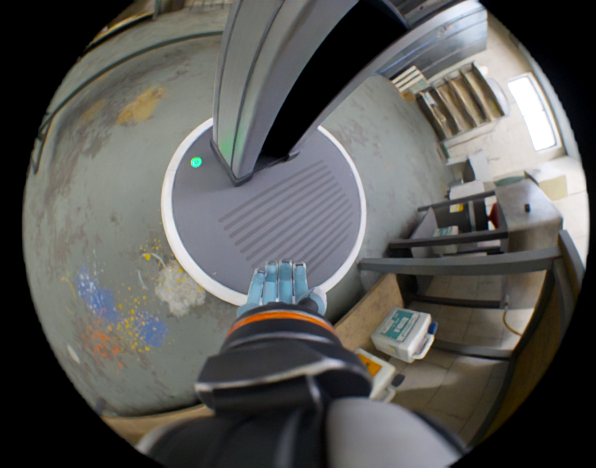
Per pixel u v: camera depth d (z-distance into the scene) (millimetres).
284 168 356
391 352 435
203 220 266
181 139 459
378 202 892
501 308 319
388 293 601
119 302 270
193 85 475
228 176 292
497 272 221
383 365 355
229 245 283
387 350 460
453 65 1075
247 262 294
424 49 862
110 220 297
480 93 1027
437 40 595
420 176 1302
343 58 140
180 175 251
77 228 184
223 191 290
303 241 354
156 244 392
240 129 162
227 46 82
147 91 349
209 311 444
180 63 422
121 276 299
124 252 321
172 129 438
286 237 337
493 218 722
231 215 291
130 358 216
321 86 196
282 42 58
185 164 256
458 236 518
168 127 429
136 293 322
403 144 1241
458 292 737
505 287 309
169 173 239
